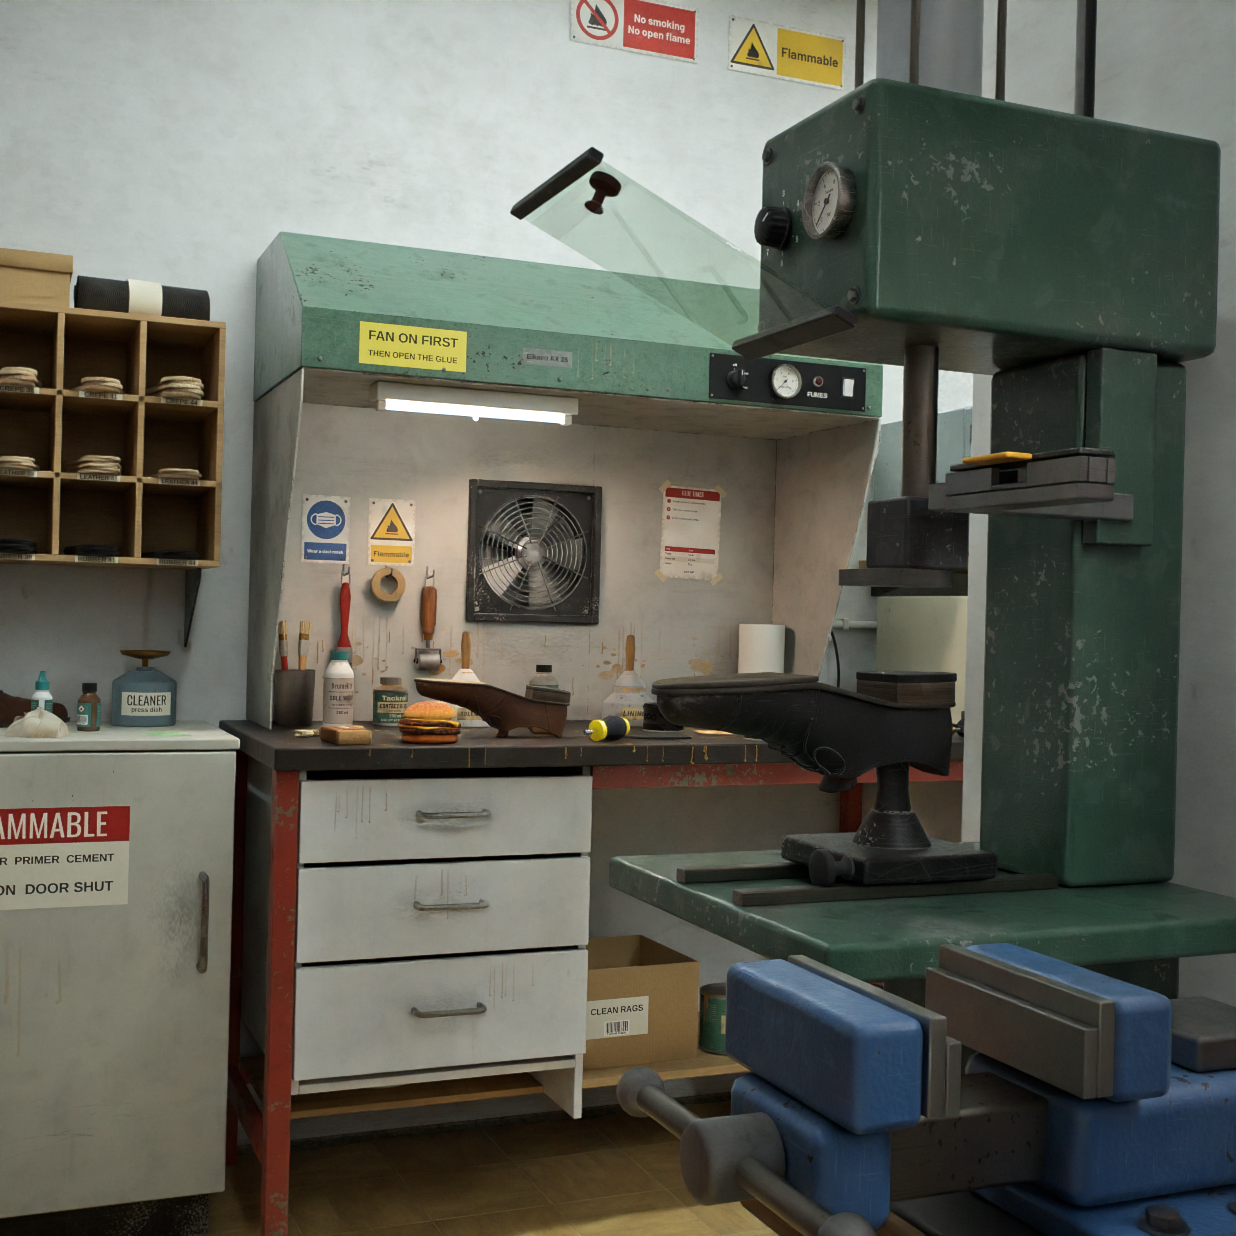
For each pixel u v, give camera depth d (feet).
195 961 8.724
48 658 9.865
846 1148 1.870
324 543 10.308
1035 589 4.378
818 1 12.045
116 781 8.548
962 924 3.695
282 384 9.362
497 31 11.013
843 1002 1.925
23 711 9.179
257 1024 9.484
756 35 11.820
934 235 3.911
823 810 12.126
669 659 11.326
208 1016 8.755
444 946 8.755
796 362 10.049
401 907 8.654
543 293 9.831
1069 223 4.078
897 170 3.866
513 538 10.906
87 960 8.496
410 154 10.770
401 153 10.745
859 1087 1.824
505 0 11.035
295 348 8.955
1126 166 4.151
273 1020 8.379
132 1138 8.598
